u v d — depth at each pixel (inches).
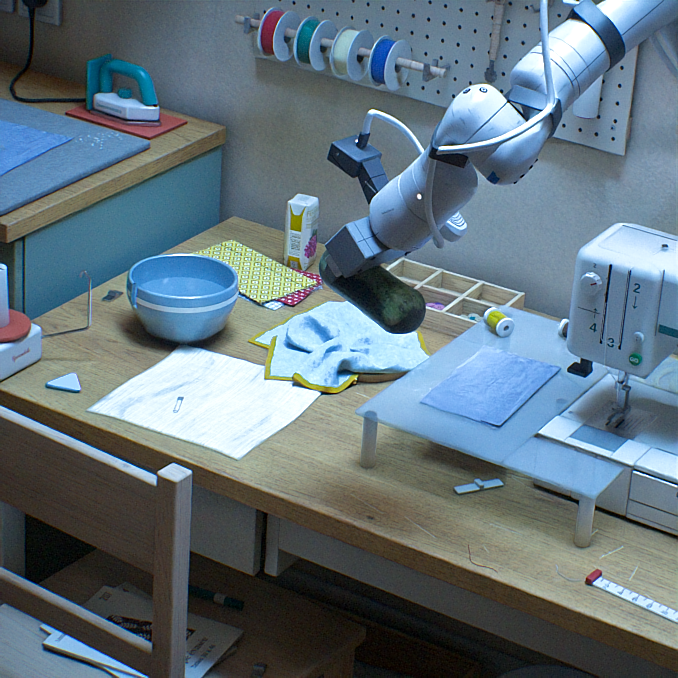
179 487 85.42
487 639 121.65
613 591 85.61
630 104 104.71
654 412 94.92
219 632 100.78
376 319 84.92
